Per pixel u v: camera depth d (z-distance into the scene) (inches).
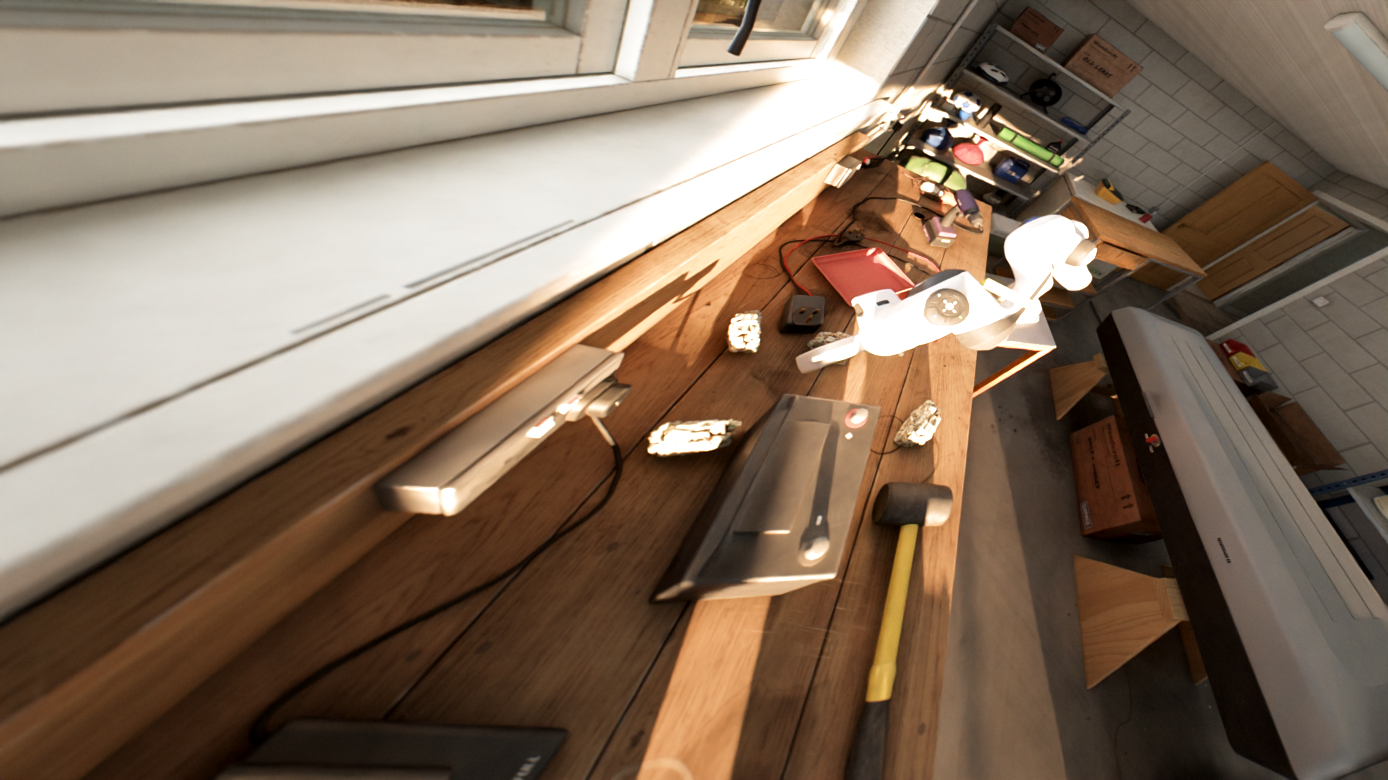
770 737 13.52
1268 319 127.76
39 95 7.16
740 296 26.93
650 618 14.21
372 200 10.50
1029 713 38.92
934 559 20.30
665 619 14.37
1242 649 34.79
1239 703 33.30
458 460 11.15
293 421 7.13
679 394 20.36
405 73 11.47
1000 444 62.91
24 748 6.85
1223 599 37.85
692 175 17.73
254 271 8.34
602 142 16.51
